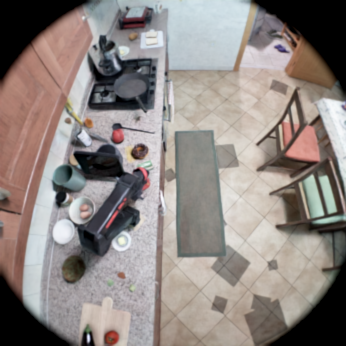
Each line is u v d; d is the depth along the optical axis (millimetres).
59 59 494
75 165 981
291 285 1500
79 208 917
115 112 1188
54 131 505
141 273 824
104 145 953
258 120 2190
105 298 771
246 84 2431
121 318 737
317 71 2221
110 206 561
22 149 385
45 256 818
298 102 1205
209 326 1423
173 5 1723
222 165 1984
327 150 1998
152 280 811
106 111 1196
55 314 754
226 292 1524
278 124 1645
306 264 1557
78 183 930
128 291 796
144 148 1024
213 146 2072
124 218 718
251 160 1991
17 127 369
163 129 1386
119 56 1196
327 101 1356
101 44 1068
